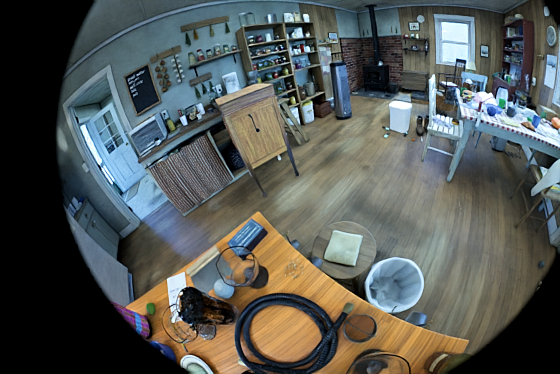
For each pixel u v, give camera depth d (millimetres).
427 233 910
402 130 2158
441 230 882
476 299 318
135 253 731
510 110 678
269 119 1367
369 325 174
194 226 1244
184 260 875
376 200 1314
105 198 690
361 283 741
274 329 181
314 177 1727
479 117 778
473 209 895
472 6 1626
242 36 1716
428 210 1074
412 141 1949
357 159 1863
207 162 1499
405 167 1579
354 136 2325
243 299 245
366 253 590
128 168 1918
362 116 2884
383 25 3508
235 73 1825
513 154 1125
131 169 1995
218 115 1503
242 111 1176
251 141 1314
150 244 922
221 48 1736
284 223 1264
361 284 735
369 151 1952
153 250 867
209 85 1778
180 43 1282
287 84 2695
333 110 3384
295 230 1192
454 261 637
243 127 1229
